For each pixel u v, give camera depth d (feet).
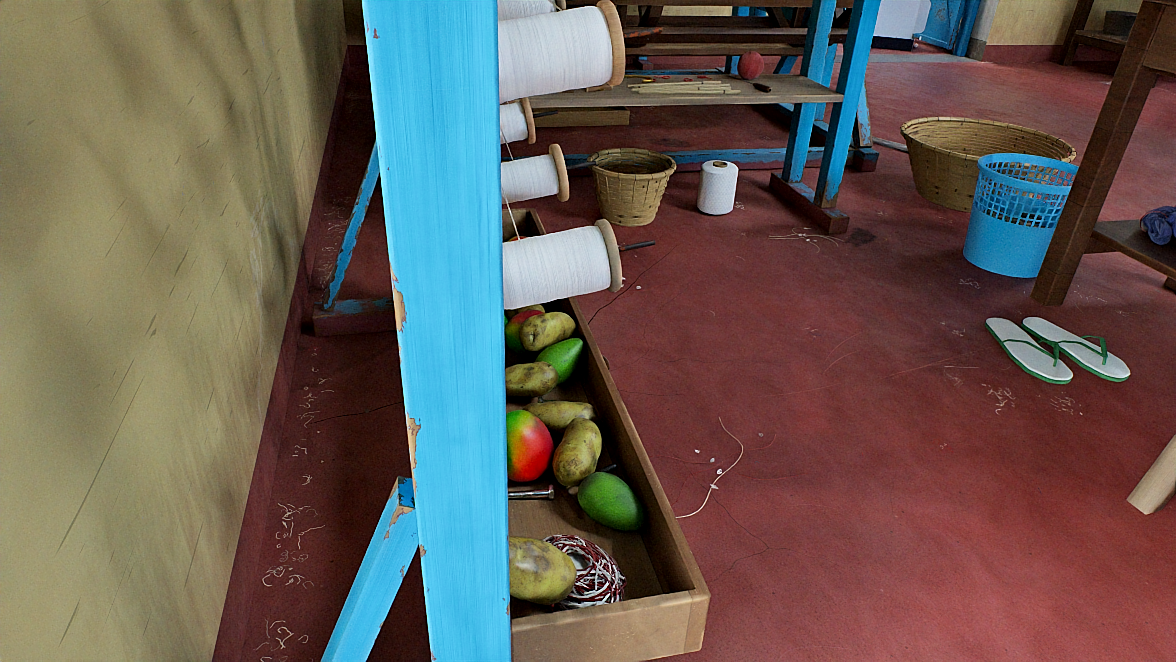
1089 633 3.349
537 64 1.800
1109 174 5.529
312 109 7.053
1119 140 5.393
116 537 1.991
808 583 3.530
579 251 1.997
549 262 1.986
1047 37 15.548
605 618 2.276
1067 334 5.595
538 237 2.032
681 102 6.475
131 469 2.128
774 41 8.454
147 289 2.373
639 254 6.639
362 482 4.000
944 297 6.150
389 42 1.121
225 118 3.598
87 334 1.922
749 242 6.964
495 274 1.354
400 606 3.328
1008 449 4.461
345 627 1.804
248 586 3.291
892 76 13.825
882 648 3.239
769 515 3.907
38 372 1.663
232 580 3.050
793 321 5.702
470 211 1.283
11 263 1.590
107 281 2.073
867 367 5.182
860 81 6.753
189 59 3.068
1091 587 3.577
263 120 4.562
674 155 8.464
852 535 3.808
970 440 4.522
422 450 1.516
